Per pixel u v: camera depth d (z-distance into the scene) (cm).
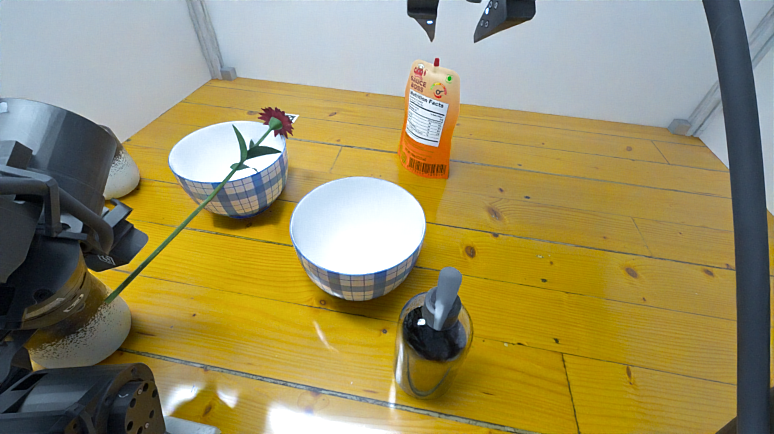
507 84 78.8
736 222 10.5
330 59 82.1
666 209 58.0
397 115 78.2
